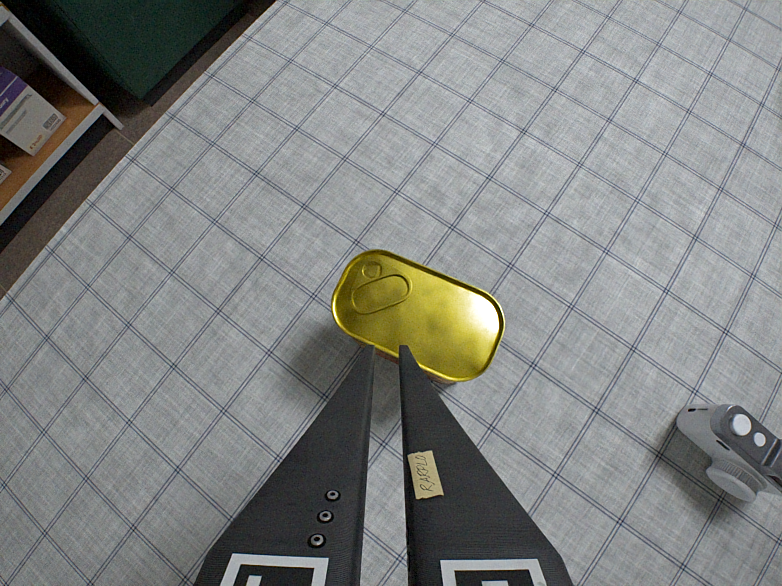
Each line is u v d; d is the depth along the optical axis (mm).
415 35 407
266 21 425
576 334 326
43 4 1004
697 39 388
